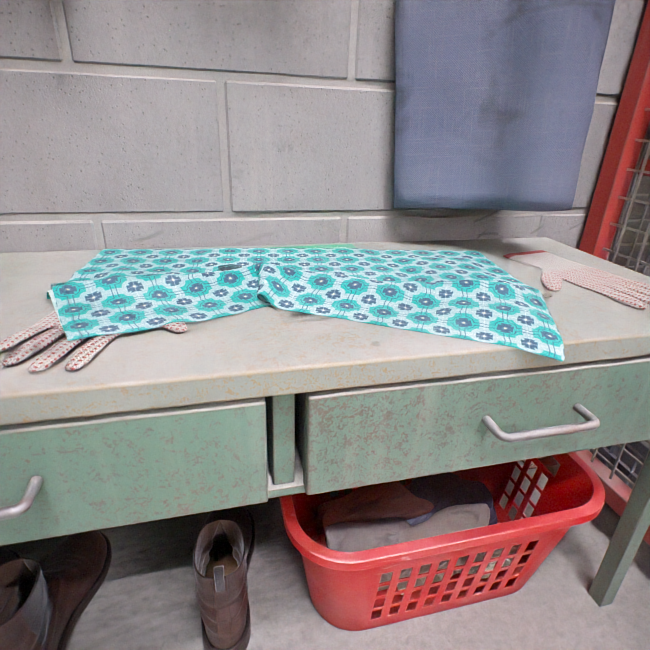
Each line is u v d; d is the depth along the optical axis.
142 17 0.609
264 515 0.946
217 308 0.514
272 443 0.471
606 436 0.565
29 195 0.664
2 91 0.606
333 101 0.710
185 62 0.642
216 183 0.721
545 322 0.506
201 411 0.406
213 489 0.446
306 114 0.708
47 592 0.643
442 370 0.452
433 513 0.860
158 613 0.756
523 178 0.662
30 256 0.663
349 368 0.423
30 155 0.644
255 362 0.413
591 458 0.957
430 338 0.472
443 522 0.827
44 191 0.667
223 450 0.429
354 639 0.731
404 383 0.458
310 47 0.673
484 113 0.681
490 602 0.796
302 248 0.741
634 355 0.512
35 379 0.374
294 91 0.690
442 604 0.759
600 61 0.615
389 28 0.687
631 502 0.716
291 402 0.453
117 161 0.674
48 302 0.516
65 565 0.755
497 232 0.885
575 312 0.552
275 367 0.407
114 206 0.698
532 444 0.537
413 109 0.701
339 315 0.509
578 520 0.670
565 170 0.652
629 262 0.950
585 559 0.882
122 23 0.606
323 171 0.751
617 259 0.989
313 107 0.706
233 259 0.672
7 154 0.637
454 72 0.669
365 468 0.485
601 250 0.898
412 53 0.666
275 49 0.663
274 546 0.880
